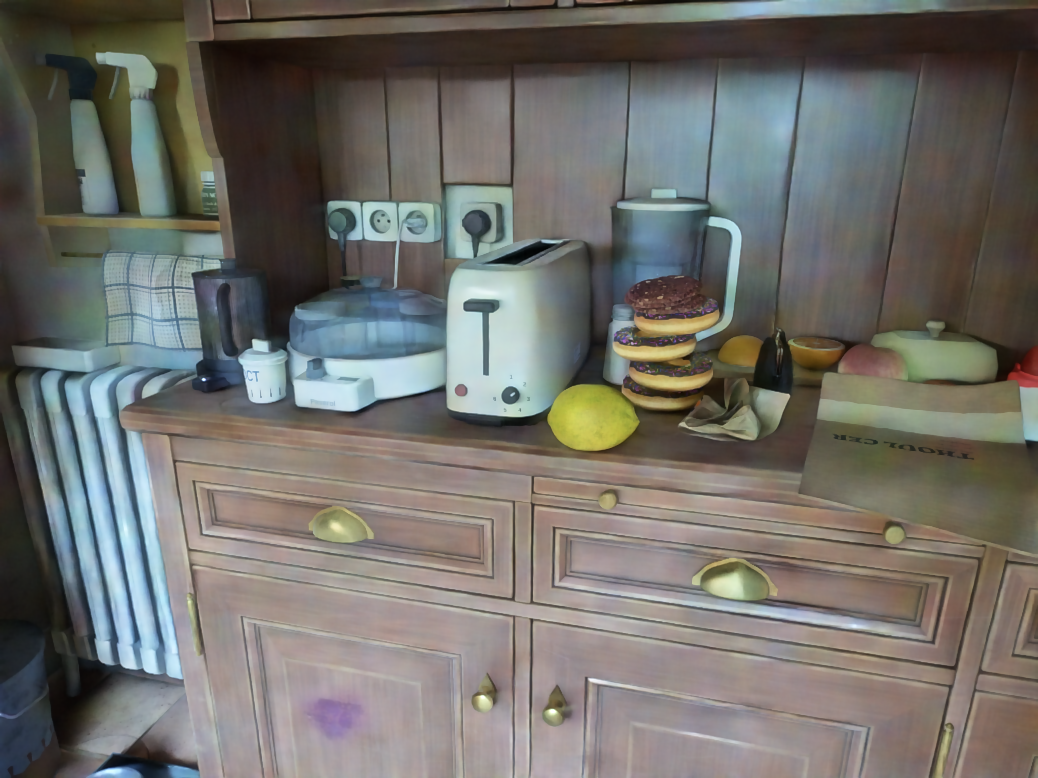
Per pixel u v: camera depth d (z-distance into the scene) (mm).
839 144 1017
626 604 796
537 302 774
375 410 868
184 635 986
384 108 1164
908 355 947
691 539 753
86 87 1253
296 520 890
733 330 1132
